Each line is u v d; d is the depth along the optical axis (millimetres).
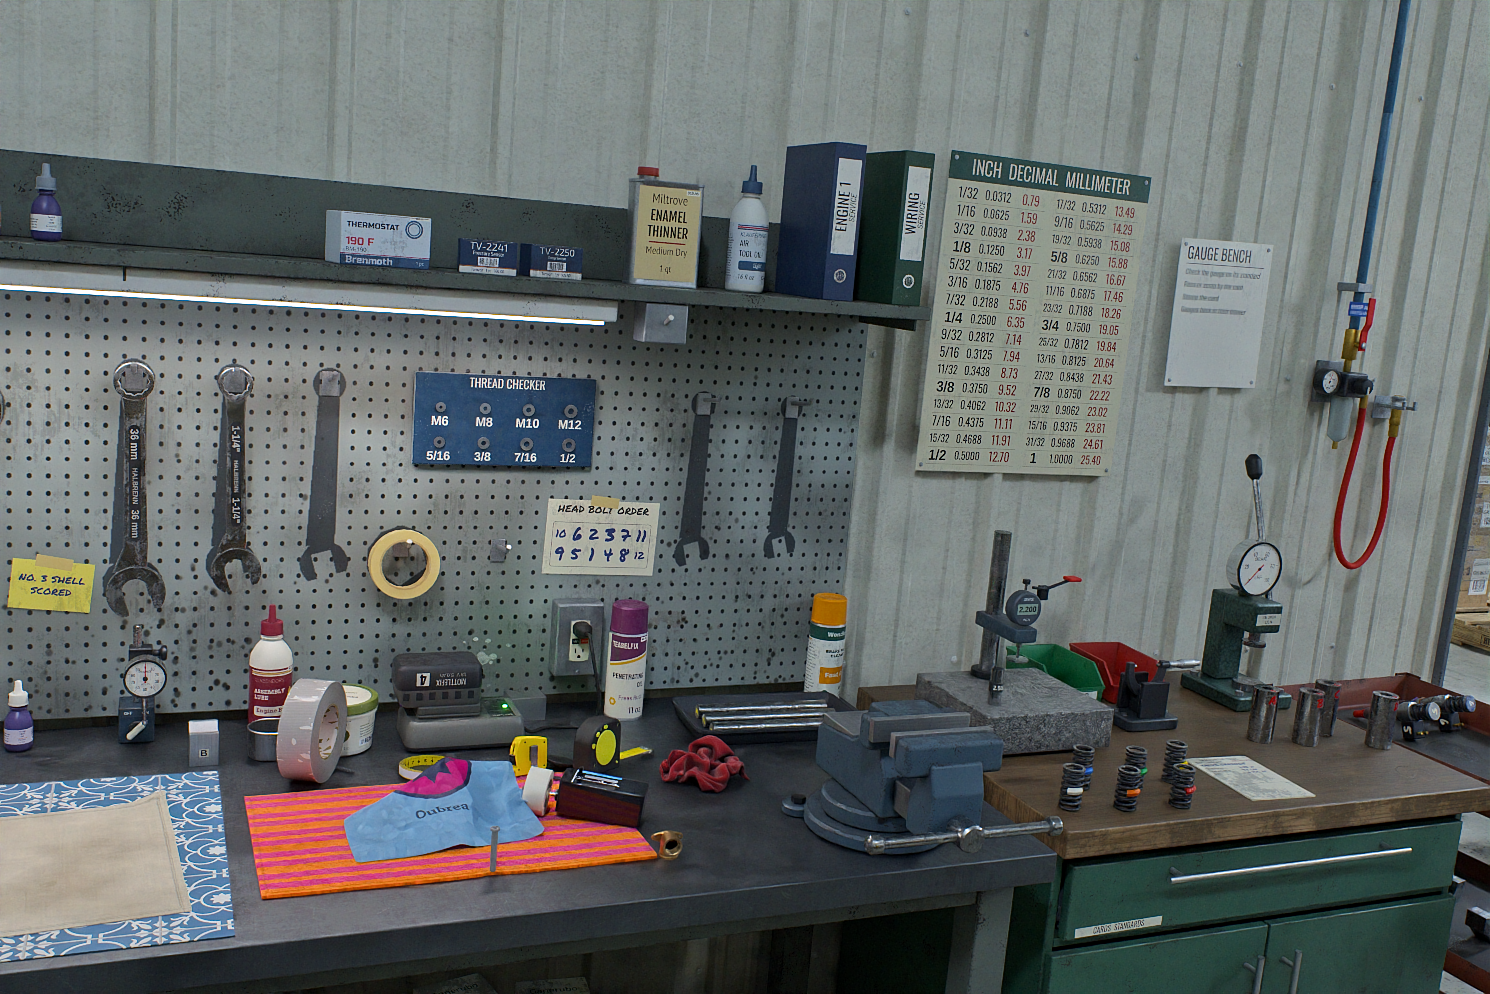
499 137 2216
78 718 2154
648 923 1724
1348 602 3163
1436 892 2461
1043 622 2843
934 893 1888
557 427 2295
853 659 2681
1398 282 3042
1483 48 3011
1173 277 2806
